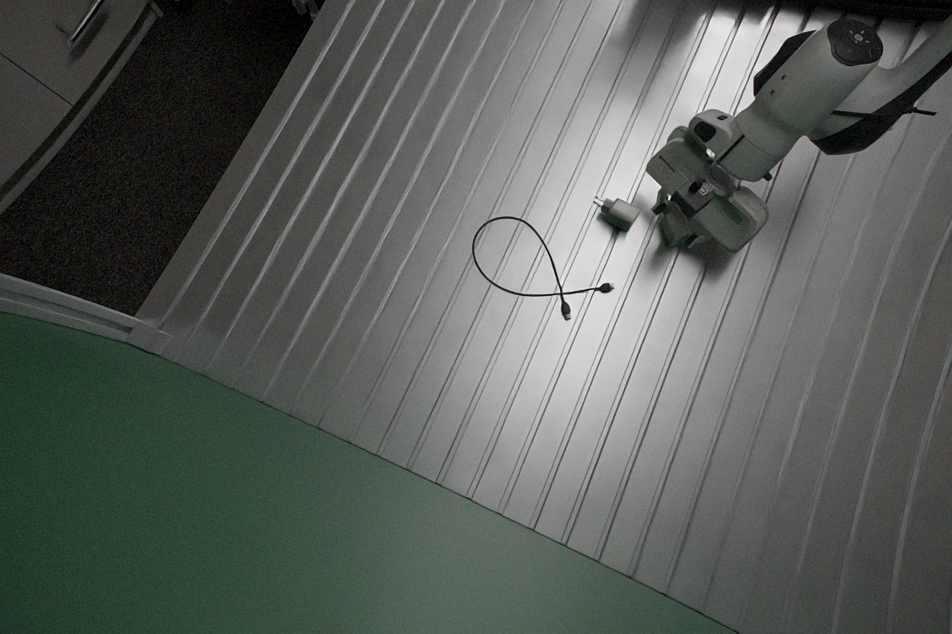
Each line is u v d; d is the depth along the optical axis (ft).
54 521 0.648
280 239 3.129
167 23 6.310
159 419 1.371
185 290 3.094
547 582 1.547
